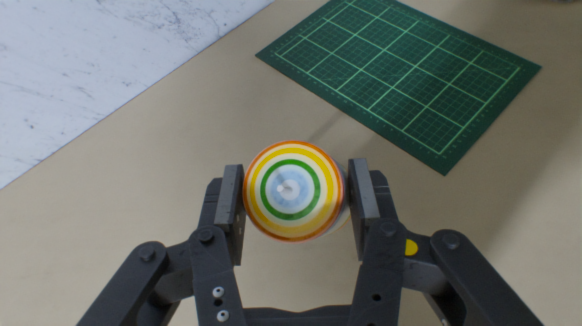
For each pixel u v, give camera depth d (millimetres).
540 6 622
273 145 169
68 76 488
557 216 434
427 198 456
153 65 569
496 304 116
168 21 548
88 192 492
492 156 481
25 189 500
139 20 516
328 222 160
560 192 449
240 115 542
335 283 411
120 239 454
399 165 483
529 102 521
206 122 540
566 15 607
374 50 589
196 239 142
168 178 495
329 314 119
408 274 140
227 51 614
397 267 128
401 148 494
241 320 111
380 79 557
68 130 527
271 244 439
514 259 412
